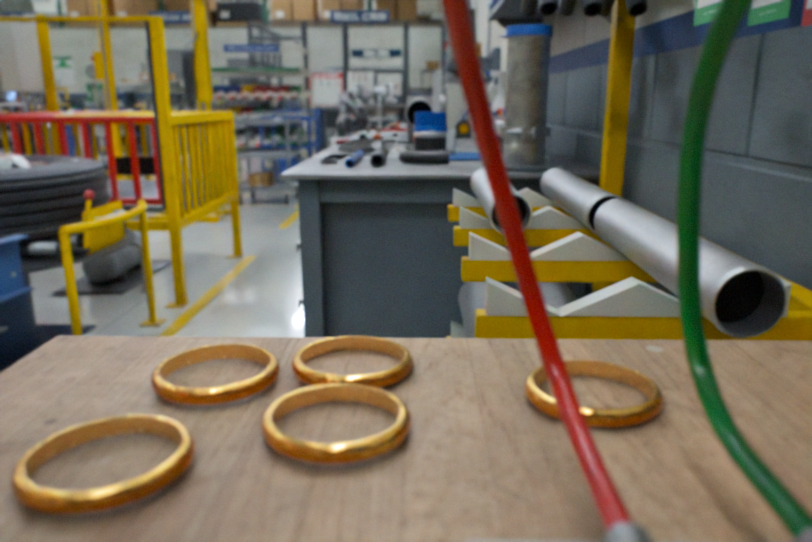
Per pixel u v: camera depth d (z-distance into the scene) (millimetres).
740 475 299
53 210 2584
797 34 798
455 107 3150
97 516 270
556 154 2035
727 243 977
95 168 2804
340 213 1615
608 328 645
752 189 904
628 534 201
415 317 1677
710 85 249
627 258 862
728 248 974
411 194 1552
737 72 949
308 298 1617
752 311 604
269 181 7080
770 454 316
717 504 277
